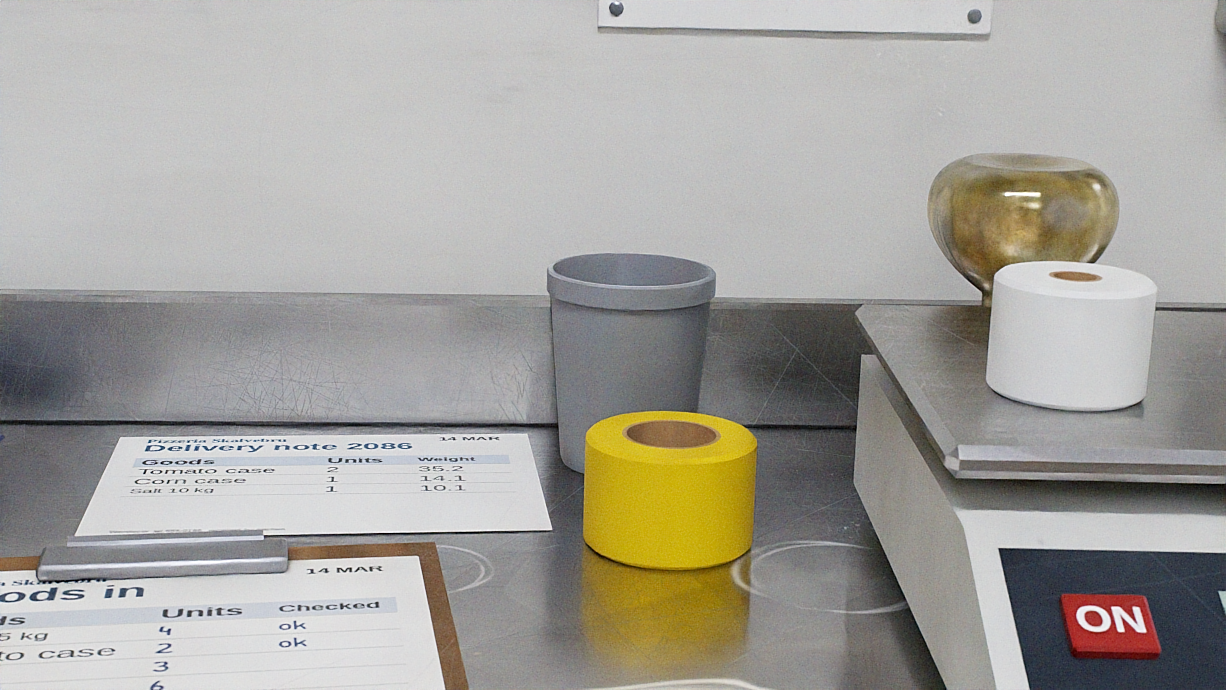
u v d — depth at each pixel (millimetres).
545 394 978
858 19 966
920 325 806
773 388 986
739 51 970
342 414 973
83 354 956
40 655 675
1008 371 689
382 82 961
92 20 943
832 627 730
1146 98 991
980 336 789
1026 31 977
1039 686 575
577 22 960
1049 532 626
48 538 802
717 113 977
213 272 980
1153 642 584
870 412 825
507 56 962
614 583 769
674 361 886
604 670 684
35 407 961
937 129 987
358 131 966
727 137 981
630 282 946
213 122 960
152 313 953
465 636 711
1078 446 636
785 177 988
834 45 972
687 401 901
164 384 963
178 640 691
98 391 961
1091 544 622
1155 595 605
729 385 984
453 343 968
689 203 988
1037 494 662
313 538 811
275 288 984
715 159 983
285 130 964
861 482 846
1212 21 983
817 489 896
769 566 793
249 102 959
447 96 965
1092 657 584
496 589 759
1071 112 990
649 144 979
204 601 728
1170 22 982
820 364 985
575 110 971
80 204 966
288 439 948
